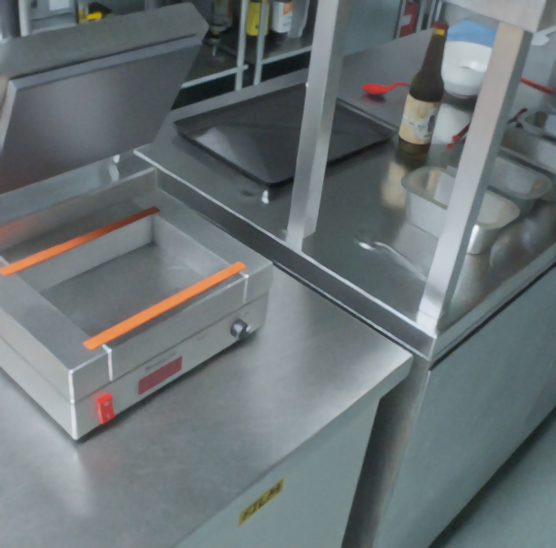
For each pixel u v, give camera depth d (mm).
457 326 1011
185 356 838
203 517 718
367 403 892
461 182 891
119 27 723
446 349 1023
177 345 817
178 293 885
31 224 861
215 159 1284
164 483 745
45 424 788
